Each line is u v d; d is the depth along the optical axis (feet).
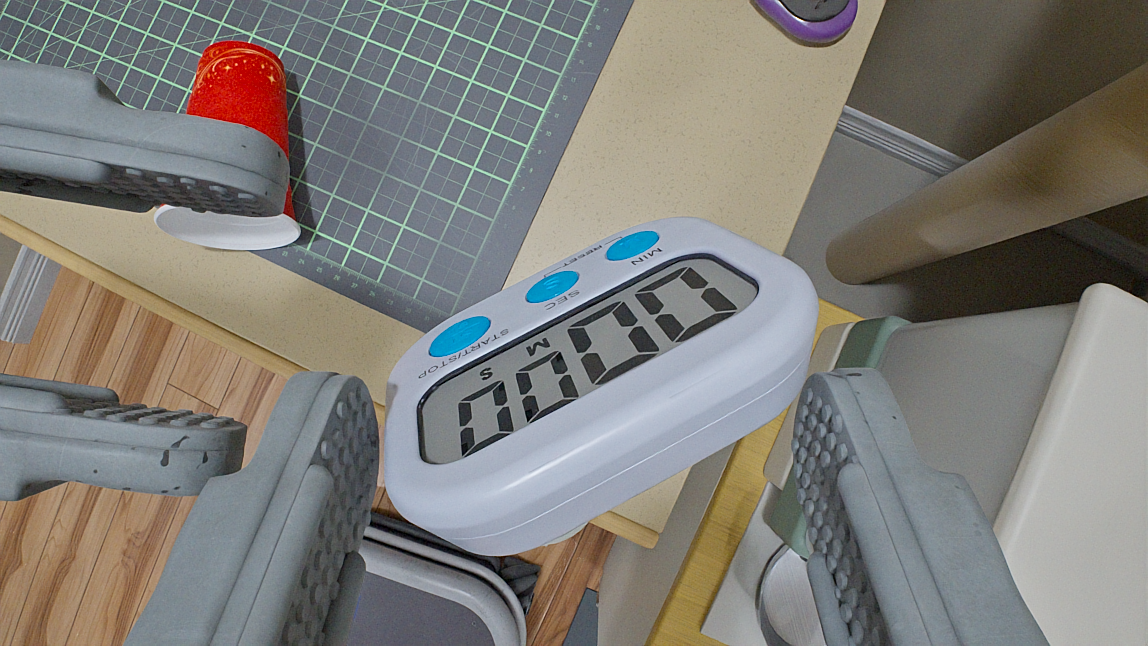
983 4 2.332
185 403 3.915
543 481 0.304
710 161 1.339
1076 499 0.775
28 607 3.886
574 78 1.352
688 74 1.353
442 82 1.365
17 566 3.906
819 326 1.954
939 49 2.707
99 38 1.414
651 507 1.302
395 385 0.441
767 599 1.882
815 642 1.868
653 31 1.362
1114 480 0.773
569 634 3.706
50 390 0.369
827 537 0.338
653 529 1.301
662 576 2.165
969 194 2.160
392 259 1.347
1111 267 3.603
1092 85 2.442
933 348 1.208
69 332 3.982
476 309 0.500
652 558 2.463
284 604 0.257
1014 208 1.965
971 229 2.245
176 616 0.243
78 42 1.416
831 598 0.325
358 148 1.365
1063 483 0.777
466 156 1.353
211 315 1.370
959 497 0.280
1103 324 0.787
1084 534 0.771
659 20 1.363
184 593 0.251
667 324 0.380
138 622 0.242
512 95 1.356
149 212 1.391
